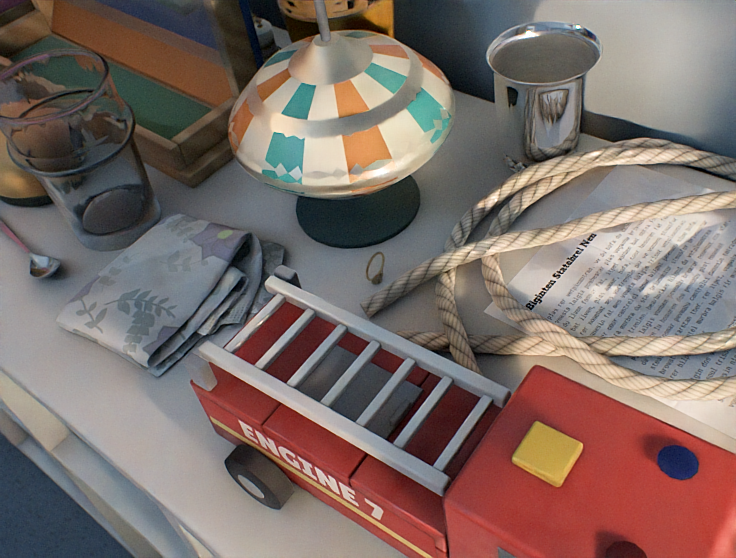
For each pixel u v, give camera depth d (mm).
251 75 608
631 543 272
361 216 536
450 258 482
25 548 1271
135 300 499
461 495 292
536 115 506
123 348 478
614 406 309
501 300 465
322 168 450
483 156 577
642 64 540
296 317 408
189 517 412
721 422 409
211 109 644
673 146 546
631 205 507
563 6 551
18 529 1295
